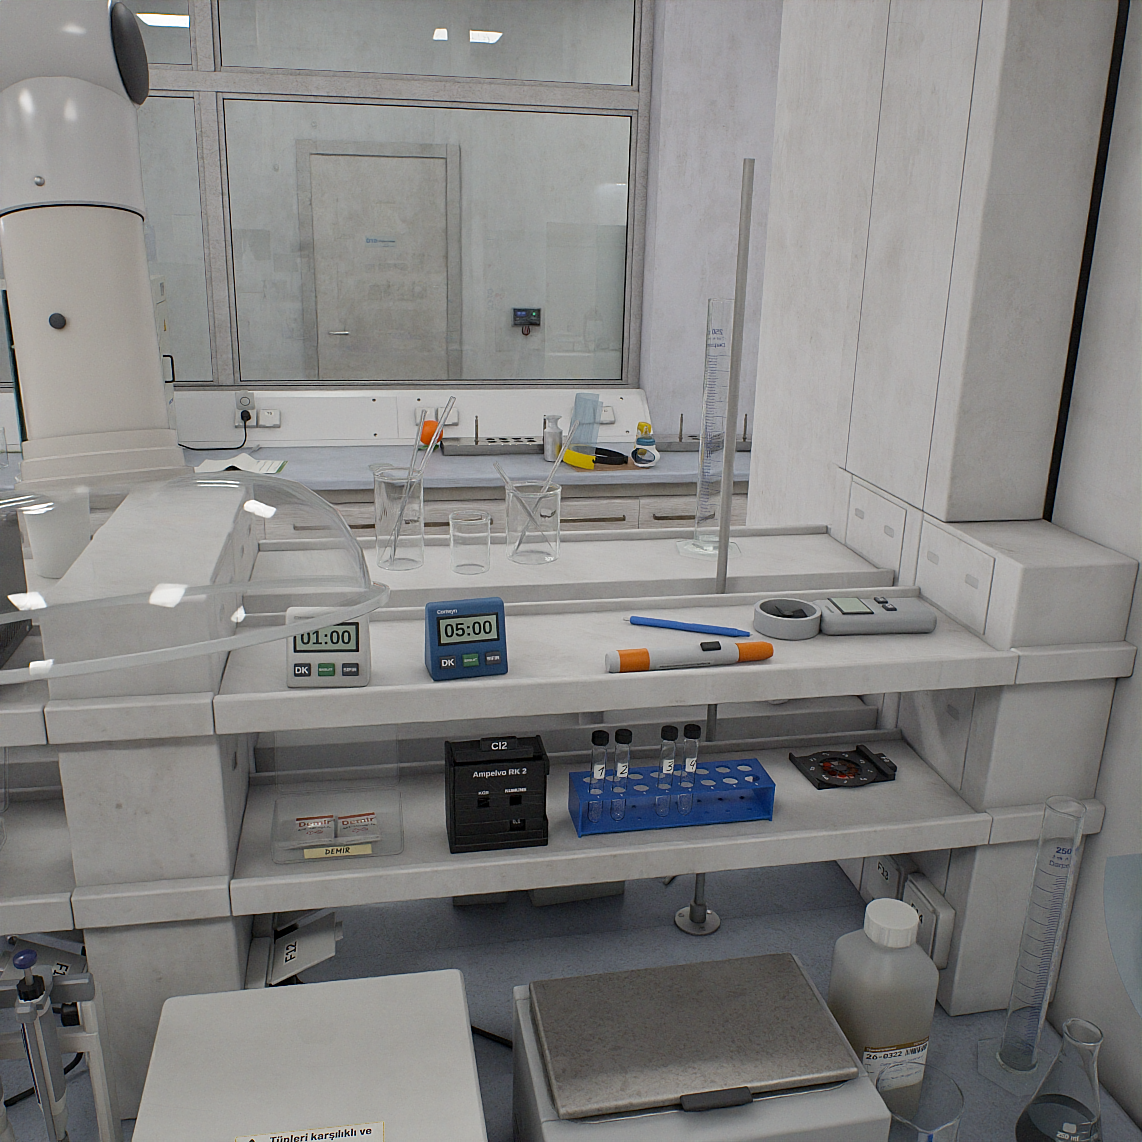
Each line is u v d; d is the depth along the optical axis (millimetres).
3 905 972
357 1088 851
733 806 1185
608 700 1030
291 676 1007
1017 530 1232
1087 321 1198
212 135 4121
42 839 1094
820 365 1907
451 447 4157
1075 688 1161
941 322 1237
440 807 1179
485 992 1294
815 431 1939
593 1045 943
